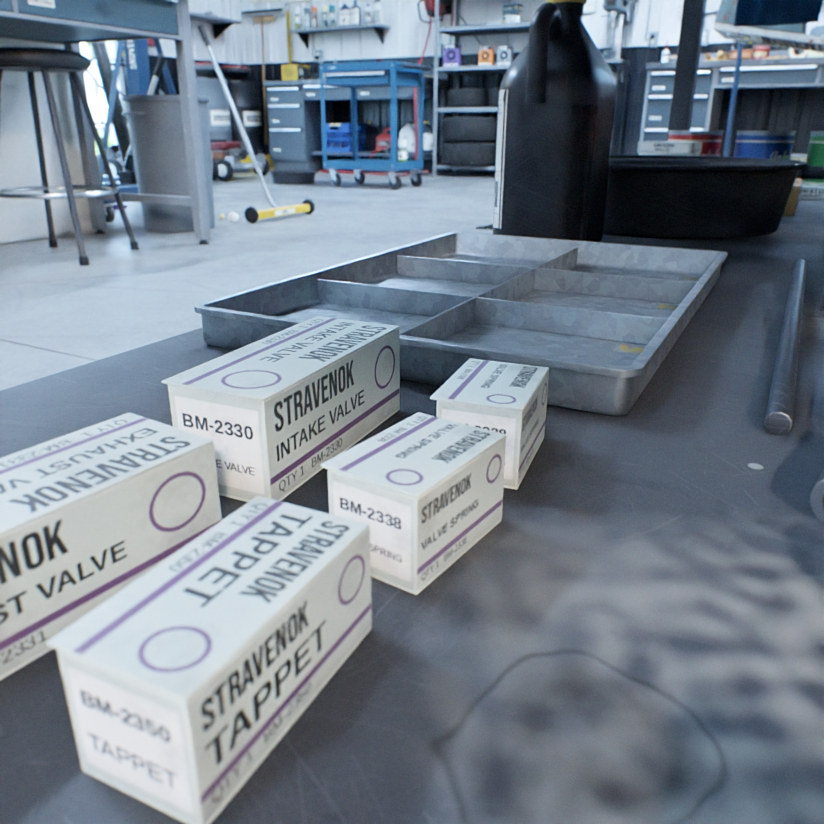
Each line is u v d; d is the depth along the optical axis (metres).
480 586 0.238
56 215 2.979
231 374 0.296
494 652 0.208
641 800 0.161
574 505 0.289
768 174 0.957
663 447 0.342
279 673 0.173
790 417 0.352
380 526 0.233
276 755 0.174
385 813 0.159
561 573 0.245
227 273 2.287
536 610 0.226
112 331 1.637
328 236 3.066
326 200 4.562
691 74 1.841
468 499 0.250
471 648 0.209
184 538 0.242
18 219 2.840
